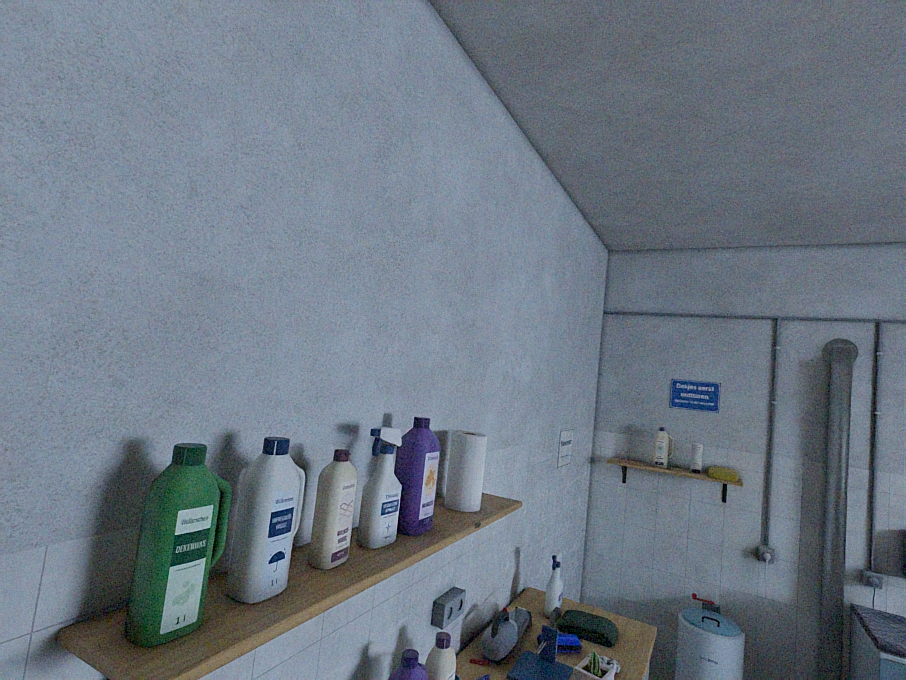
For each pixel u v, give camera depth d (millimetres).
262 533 837
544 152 2299
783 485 3121
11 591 661
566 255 2819
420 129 1443
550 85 1785
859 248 3083
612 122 1986
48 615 699
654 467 3294
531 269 2328
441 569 1708
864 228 2827
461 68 1635
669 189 2564
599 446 3661
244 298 947
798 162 2157
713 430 3332
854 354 3026
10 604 661
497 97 1891
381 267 1316
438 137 1532
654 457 3349
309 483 1127
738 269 3374
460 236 1694
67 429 705
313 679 1178
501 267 2017
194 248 854
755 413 3232
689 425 3401
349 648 1290
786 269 3246
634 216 3001
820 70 1572
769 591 3093
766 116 1843
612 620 2241
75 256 701
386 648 1440
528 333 2341
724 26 1428
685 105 1823
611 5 1392
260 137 960
